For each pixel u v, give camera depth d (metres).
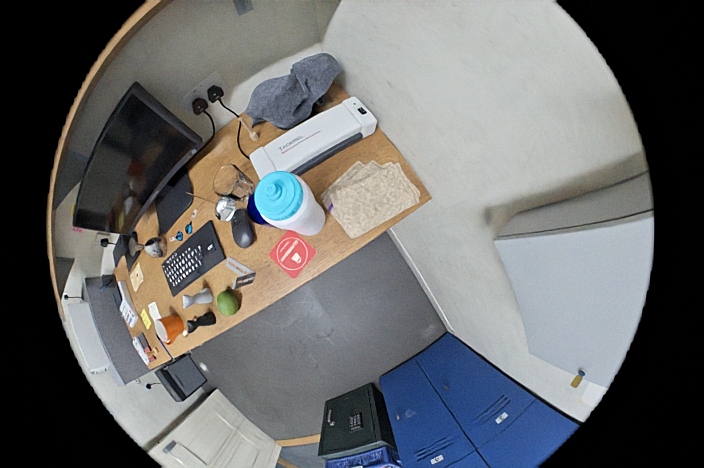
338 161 0.486
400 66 0.275
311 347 1.115
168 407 0.462
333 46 0.384
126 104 0.110
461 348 0.863
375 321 1.144
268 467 0.542
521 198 0.220
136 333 0.390
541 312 0.164
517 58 0.090
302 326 1.132
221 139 0.494
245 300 0.440
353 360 1.107
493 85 0.153
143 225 0.456
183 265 0.431
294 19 0.285
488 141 0.227
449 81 0.214
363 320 1.144
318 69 0.343
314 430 0.998
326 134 0.423
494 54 0.114
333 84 0.520
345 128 0.425
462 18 0.102
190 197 0.456
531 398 0.245
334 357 1.108
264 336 1.115
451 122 0.275
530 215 0.194
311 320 1.139
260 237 0.461
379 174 0.449
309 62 0.341
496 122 0.191
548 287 0.144
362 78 0.408
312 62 0.343
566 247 0.105
